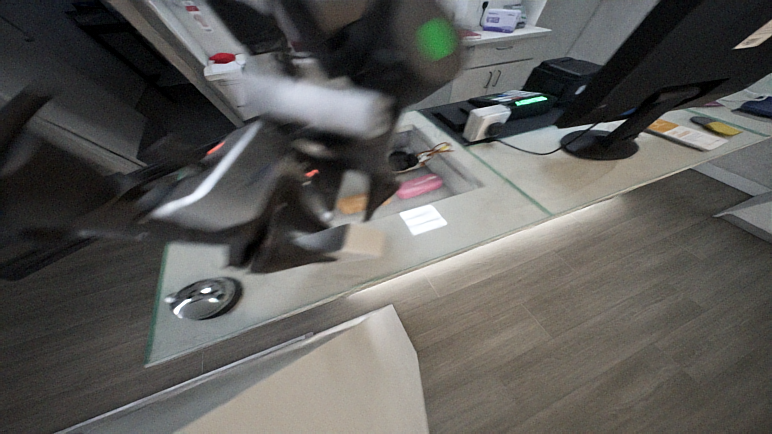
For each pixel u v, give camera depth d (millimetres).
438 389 888
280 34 97
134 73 2981
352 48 151
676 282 1152
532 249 1294
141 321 1074
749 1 242
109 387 911
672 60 299
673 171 483
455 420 828
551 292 1130
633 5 1593
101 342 1018
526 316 1059
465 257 1268
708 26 260
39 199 76
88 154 1398
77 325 1068
